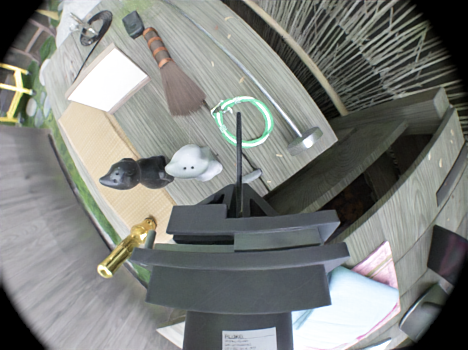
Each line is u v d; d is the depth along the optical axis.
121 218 0.257
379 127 0.286
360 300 0.140
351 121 0.404
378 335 0.188
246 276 0.061
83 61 0.229
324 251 0.059
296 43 0.572
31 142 0.811
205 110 0.230
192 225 0.078
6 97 0.710
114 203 0.253
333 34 0.397
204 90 0.227
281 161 0.234
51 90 0.239
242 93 0.224
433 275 0.162
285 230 0.071
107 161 0.247
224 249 0.075
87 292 0.697
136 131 0.240
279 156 0.233
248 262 0.062
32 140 0.825
